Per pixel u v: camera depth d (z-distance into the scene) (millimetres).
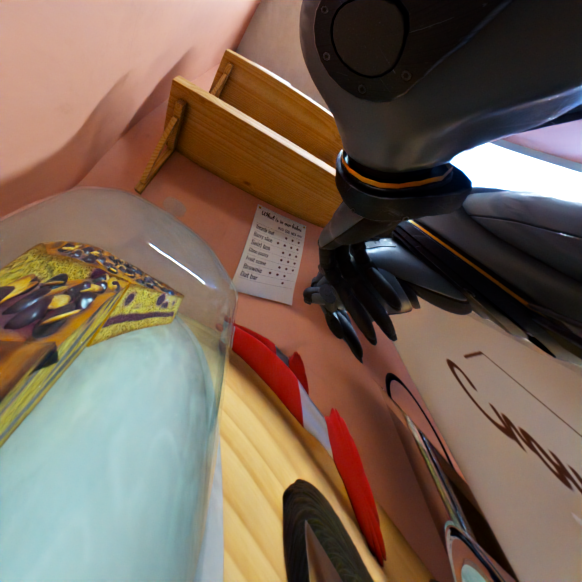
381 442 299
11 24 151
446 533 99
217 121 425
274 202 554
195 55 709
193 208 455
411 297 123
